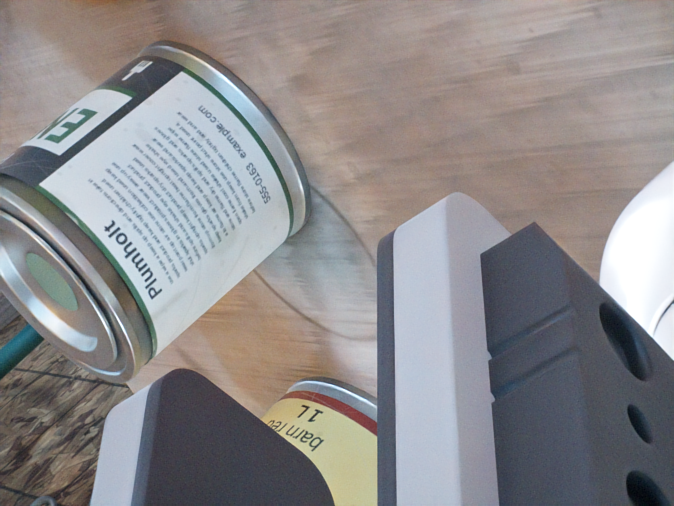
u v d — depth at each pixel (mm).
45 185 462
